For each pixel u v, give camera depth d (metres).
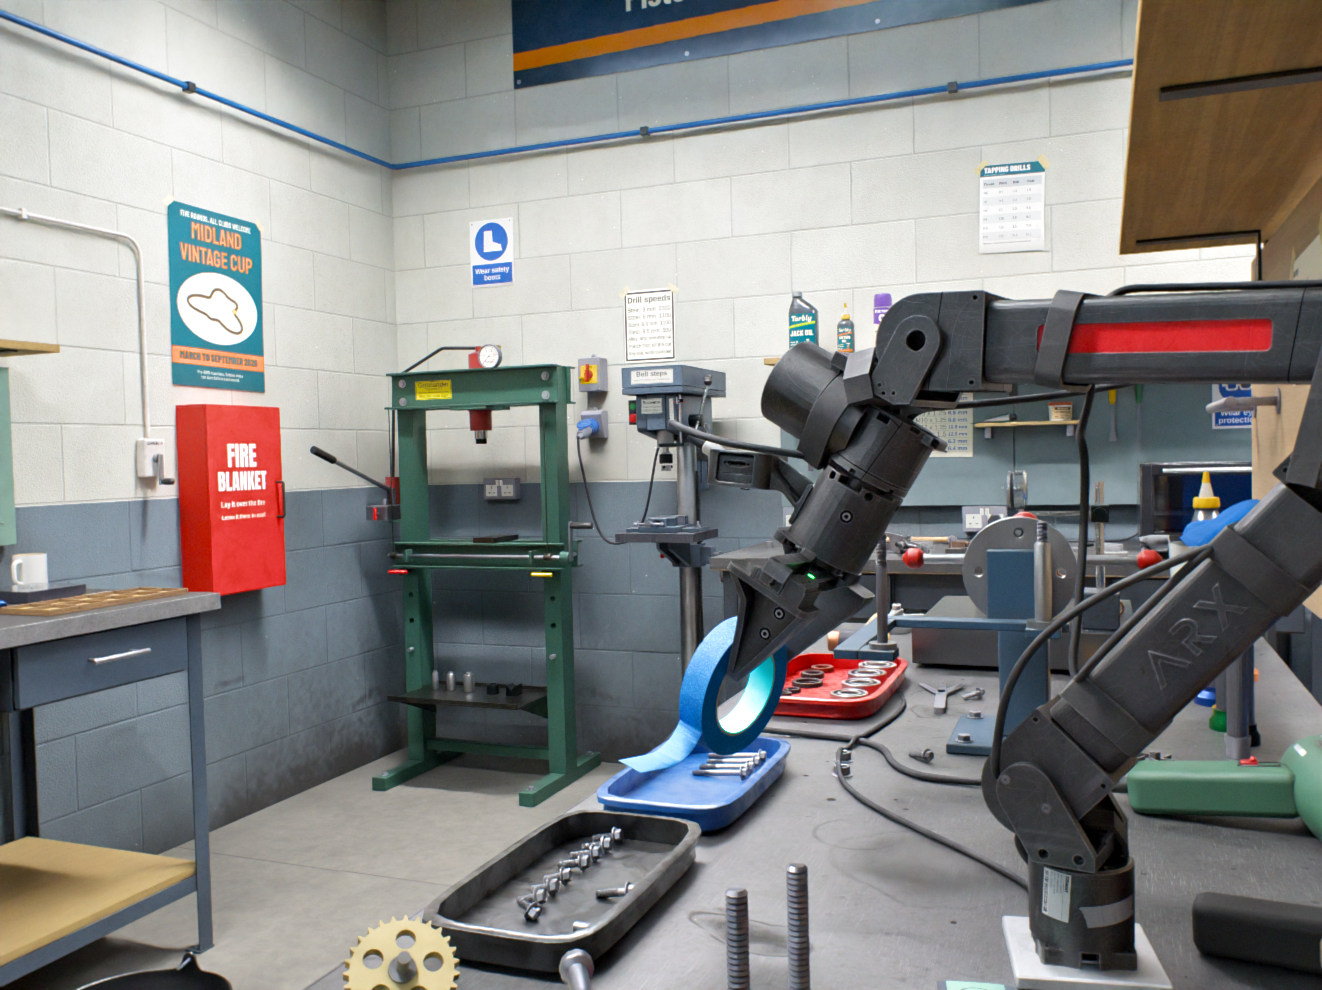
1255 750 1.131
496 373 4.107
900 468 0.713
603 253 4.318
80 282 3.237
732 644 0.734
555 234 4.392
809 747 1.185
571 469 4.409
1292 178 1.314
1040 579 1.043
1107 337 0.628
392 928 0.651
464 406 4.125
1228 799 0.902
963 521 3.812
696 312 4.186
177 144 3.582
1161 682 0.618
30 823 3.023
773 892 0.796
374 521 4.530
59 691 2.375
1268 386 1.572
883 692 1.342
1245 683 1.098
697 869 0.844
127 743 3.376
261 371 3.923
